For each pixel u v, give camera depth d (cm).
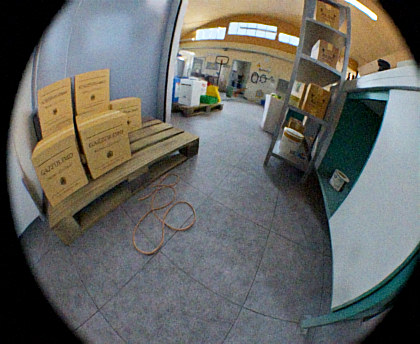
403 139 10.9
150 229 50.6
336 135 76.1
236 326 25.1
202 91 264.0
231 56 667.0
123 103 74.3
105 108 62.3
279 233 62.5
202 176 89.5
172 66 114.1
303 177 105.3
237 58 657.2
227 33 607.8
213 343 18.6
